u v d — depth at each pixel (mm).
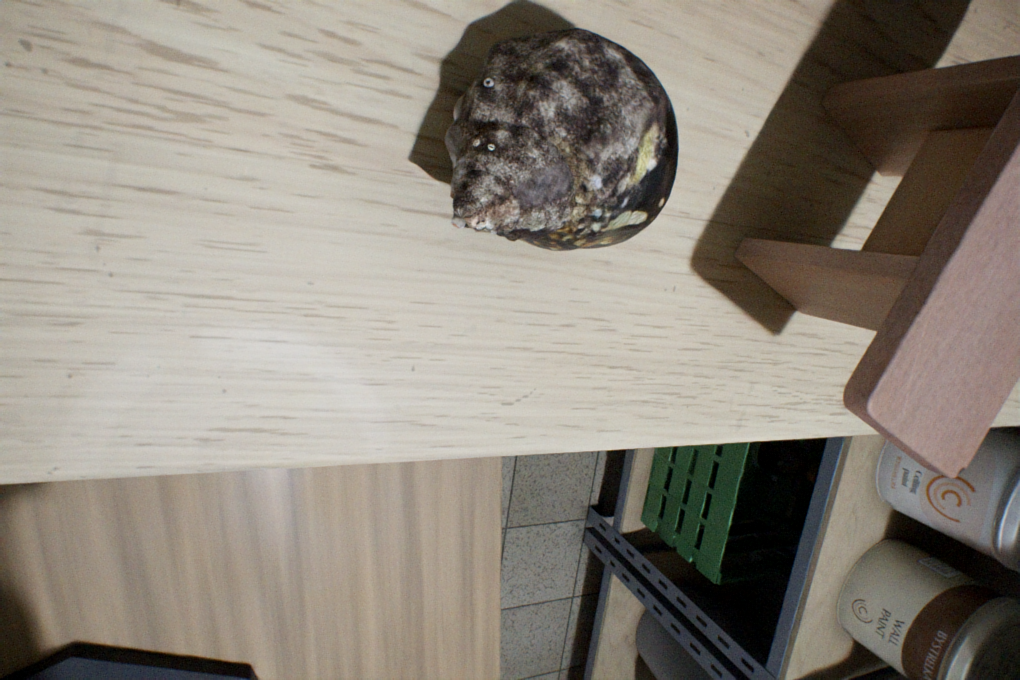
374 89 123
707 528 1028
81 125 105
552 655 1364
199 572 293
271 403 131
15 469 115
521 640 1313
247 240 121
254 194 119
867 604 794
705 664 964
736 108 161
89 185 108
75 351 114
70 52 102
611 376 168
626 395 171
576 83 108
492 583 370
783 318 189
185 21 108
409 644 356
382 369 140
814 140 176
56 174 106
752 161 168
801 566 811
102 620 280
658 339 171
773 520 1228
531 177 108
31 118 102
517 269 147
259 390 129
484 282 144
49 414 115
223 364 125
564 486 1251
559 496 1253
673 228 163
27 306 109
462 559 356
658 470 1150
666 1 145
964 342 128
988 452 688
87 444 119
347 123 123
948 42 188
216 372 125
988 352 133
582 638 1390
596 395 167
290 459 136
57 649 275
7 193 104
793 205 179
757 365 190
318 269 128
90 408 117
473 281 143
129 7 104
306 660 330
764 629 1336
